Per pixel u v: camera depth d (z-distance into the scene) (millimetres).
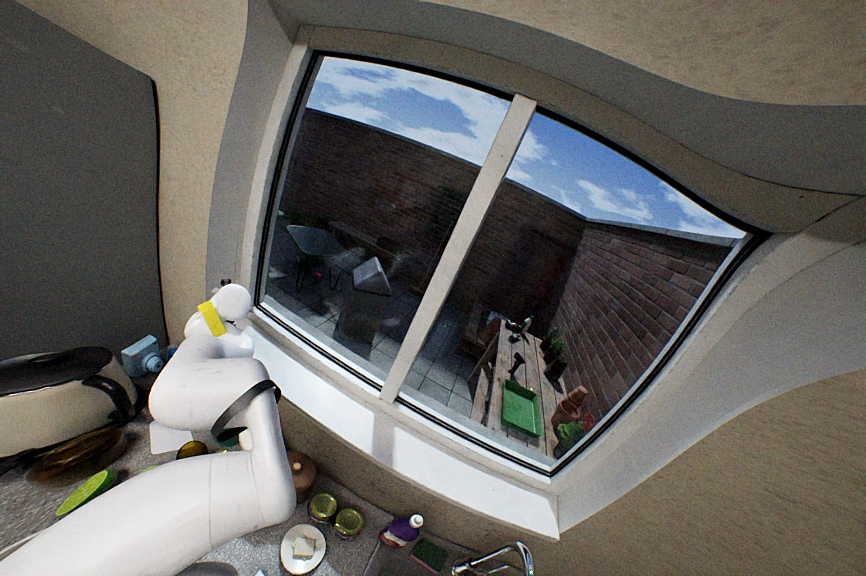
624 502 428
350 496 670
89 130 466
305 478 553
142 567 137
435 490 550
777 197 317
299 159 4558
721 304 381
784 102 223
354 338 2674
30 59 415
